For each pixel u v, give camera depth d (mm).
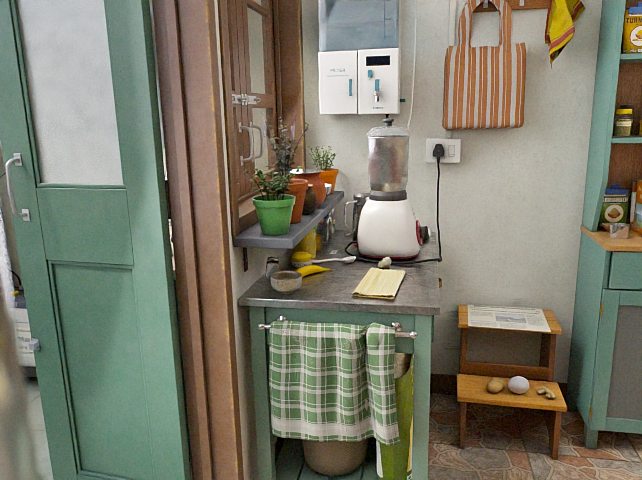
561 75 2058
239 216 1514
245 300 1505
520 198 2191
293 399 1520
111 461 1608
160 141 1337
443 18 2093
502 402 1969
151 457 1560
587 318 2051
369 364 1444
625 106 1969
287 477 1740
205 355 1467
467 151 2189
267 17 2098
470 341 2370
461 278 2314
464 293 2326
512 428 2178
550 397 1984
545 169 2147
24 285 1533
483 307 2283
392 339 1408
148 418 1521
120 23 1266
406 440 1625
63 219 1442
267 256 1801
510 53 1986
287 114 2225
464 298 2331
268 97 2111
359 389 1466
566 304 2252
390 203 1828
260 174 1481
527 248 2231
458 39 2100
